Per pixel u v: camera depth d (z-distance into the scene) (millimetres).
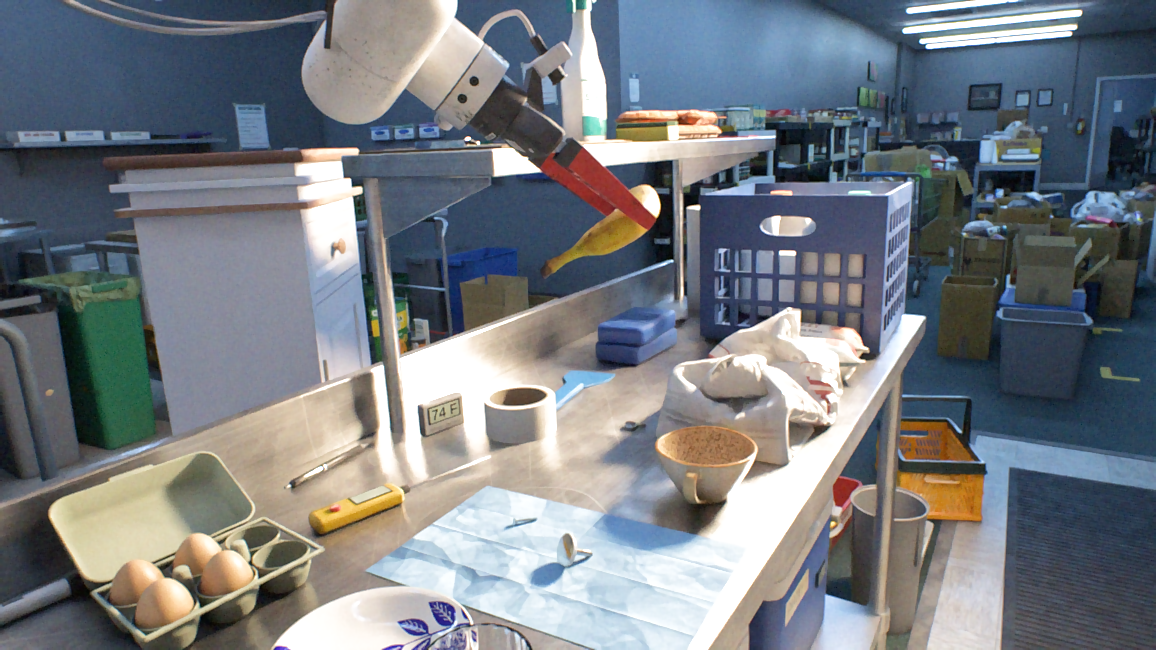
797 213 1280
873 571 1652
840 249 1258
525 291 3912
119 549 680
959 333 4122
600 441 962
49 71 4946
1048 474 2717
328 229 1326
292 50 6513
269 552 677
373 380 1014
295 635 556
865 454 2958
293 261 1185
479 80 630
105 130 5278
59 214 5077
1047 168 14517
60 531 666
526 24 662
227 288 1187
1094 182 14406
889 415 1553
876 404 1109
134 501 721
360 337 1521
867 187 1515
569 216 5639
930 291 5871
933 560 2206
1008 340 3489
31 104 4876
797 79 8679
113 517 703
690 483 735
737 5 6878
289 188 1159
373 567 690
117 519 703
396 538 742
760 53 7524
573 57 1154
